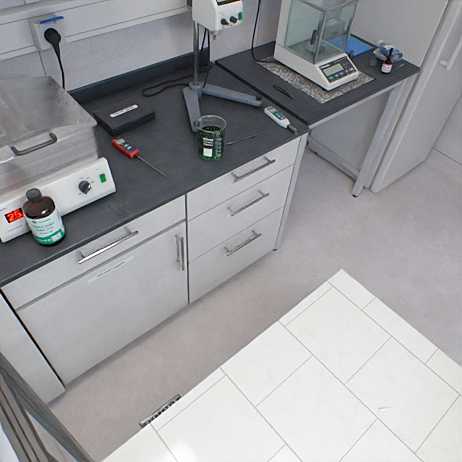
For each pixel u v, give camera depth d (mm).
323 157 2863
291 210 2565
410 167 2782
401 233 2499
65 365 1597
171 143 1496
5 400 384
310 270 2275
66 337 1484
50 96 1190
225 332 2002
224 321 2040
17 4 1280
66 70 1518
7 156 1039
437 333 2070
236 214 1728
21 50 1321
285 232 2444
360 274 2279
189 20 1726
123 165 1403
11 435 361
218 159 1454
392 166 2522
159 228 1438
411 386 1142
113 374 1834
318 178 2776
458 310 2166
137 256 1457
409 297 2201
